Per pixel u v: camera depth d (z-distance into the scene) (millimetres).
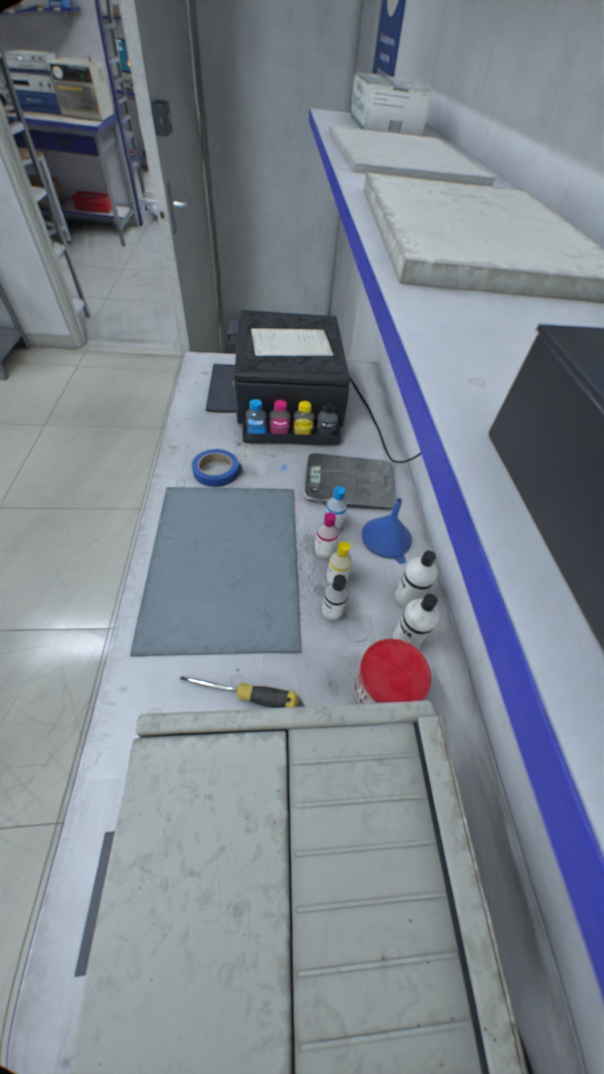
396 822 447
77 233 3946
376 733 502
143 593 804
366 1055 345
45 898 528
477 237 384
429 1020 361
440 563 910
